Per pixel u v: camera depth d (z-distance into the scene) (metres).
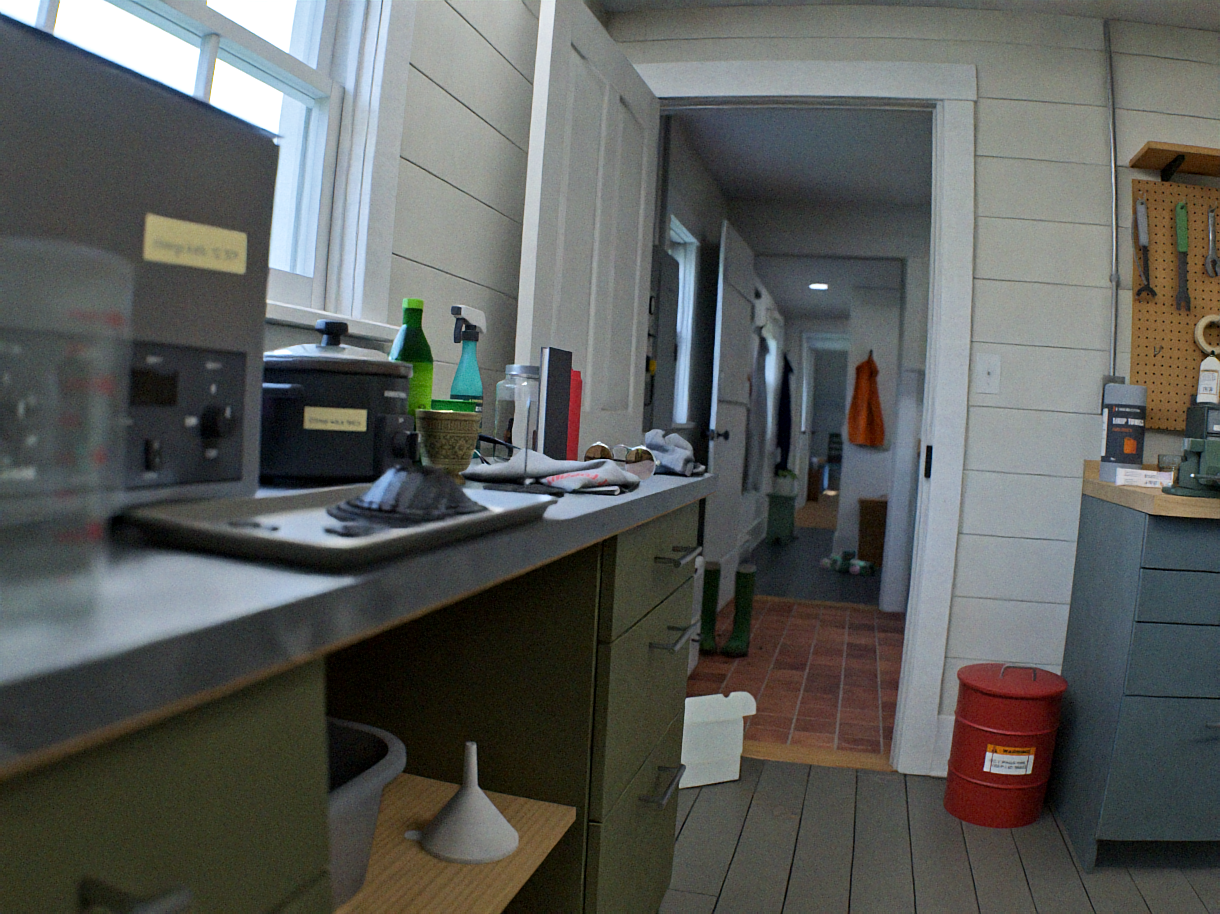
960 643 2.488
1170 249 2.265
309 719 0.473
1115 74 2.300
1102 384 2.320
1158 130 2.275
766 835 2.103
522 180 2.149
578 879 1.110
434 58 1.654
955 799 2.210
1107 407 2.231
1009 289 2.420
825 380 14.355
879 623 4.621
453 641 1.142
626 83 2.328
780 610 4.873
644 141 2.551
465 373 1.634
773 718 3.024
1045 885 1.790
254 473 0.676
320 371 0.889
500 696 1.127
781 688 3.389
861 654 3.955
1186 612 1.744
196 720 0.380
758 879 1.873
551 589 1.104
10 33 0.401
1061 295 2.380
